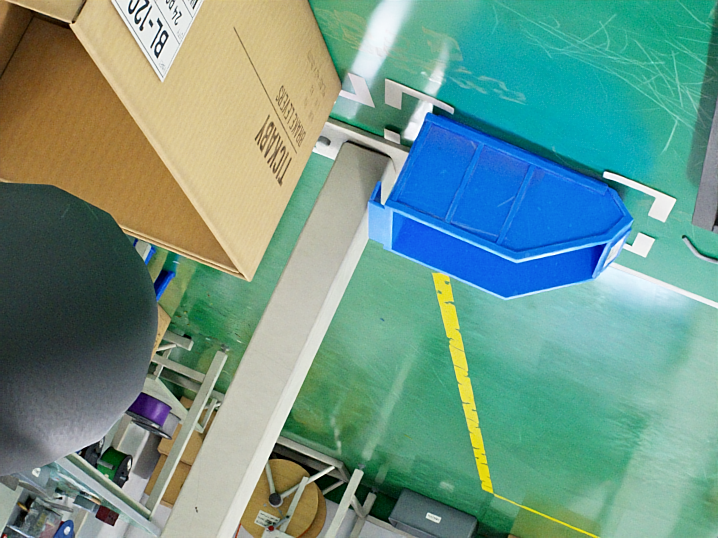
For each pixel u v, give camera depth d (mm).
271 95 1141
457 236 1212
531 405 6019
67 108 1286
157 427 8212
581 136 1164
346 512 9632
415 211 1214
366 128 1335
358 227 1341
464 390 6247
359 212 1344
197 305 6881
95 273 115
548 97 1126
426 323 5561
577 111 1127
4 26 1279
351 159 1356
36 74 1298
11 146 1284
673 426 5445
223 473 1300
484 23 1060
